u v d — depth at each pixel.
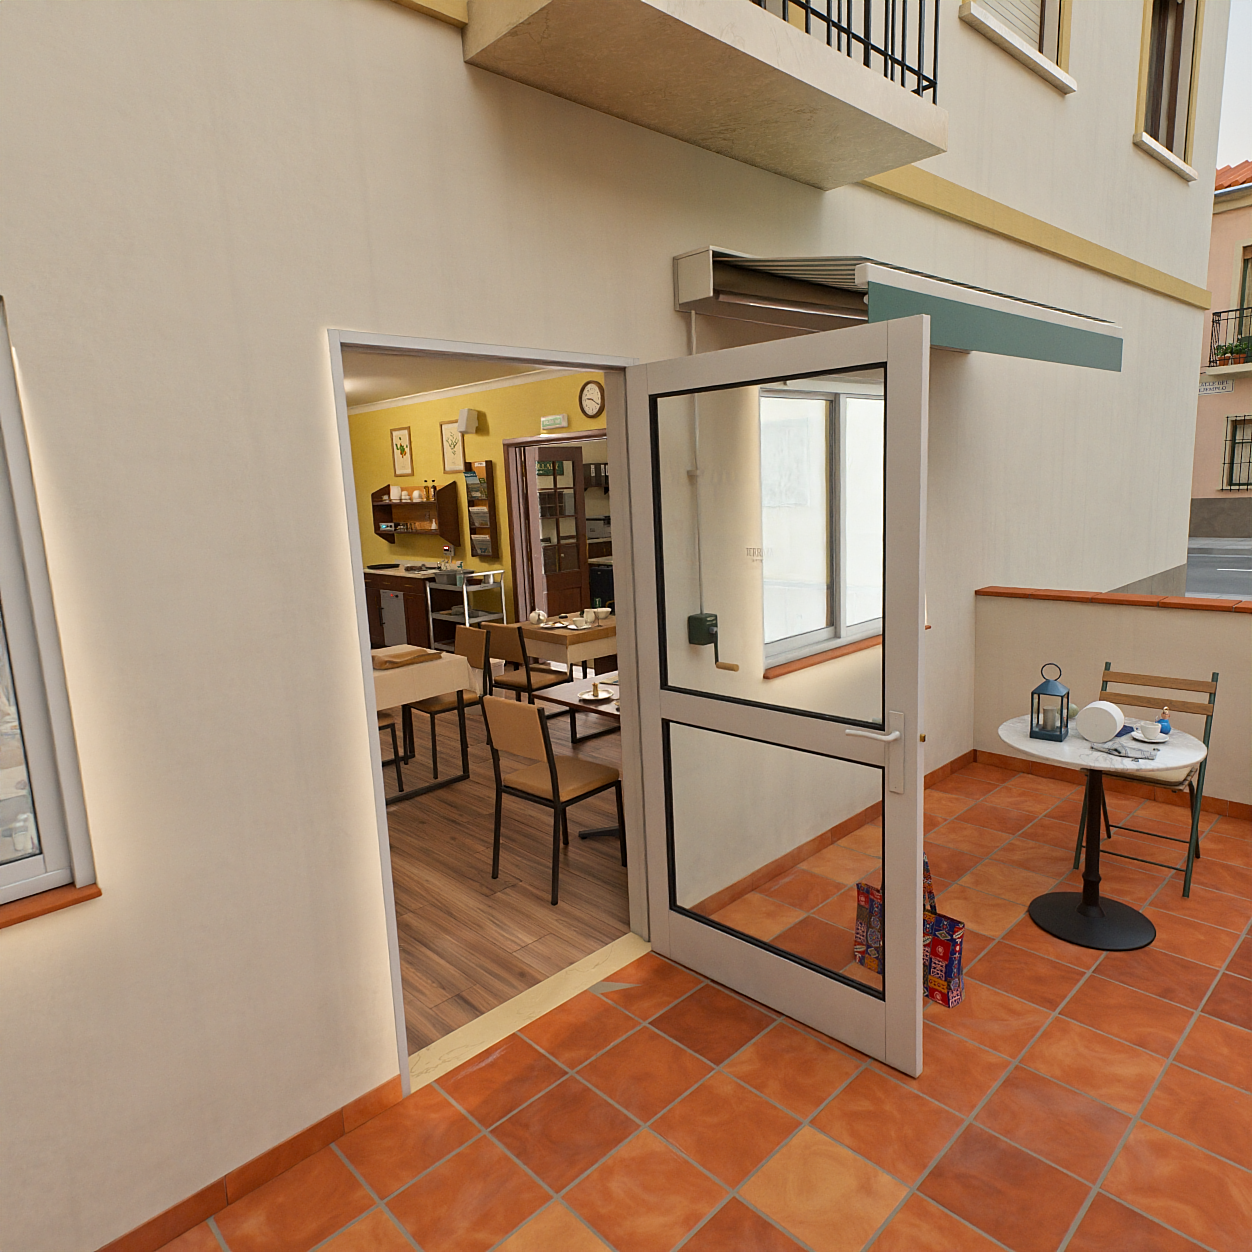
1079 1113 2.323
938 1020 2.719
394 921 2.408
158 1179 2.034
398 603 8.786
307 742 2.185
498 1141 2.305
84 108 1.753
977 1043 2.609
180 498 1.931
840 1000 2.601
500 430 7.897
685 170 2.954
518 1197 2.125
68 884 1.895
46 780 1.846
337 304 2.142
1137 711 4.365
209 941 2.062
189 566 1.956
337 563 2.199
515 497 7.953
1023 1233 1.976
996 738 4.912
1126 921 3.201
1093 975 2.926
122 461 1.846
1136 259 6.204
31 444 1.735
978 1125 2.293
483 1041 2.711
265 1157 2.203
